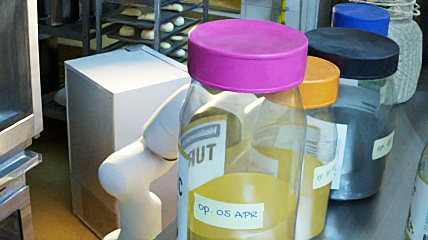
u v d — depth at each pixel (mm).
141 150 1730
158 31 3521
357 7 639
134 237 1804
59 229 3466
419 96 783
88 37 3828
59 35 3910
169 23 3826
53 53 4338
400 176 604
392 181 596
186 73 3159
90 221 3433
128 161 1685
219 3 5138
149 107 3059
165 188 3287
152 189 3238
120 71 3155
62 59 4752
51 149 4279
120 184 1665
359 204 559
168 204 3335
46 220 3536
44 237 3391
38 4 3922
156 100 3069
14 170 2590
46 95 4375
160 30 3817
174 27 3915
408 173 610
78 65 3212
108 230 3338
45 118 4699
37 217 3557
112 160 1682
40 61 4272
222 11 5088
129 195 1705
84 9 3764
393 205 558
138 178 1691
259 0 4924
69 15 3987
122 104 2963
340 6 638
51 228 3470
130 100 2981
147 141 1656
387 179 599
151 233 1808
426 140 675
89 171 3302
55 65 4390
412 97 779
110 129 3018
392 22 747
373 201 563
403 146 660
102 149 3129
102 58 3310
